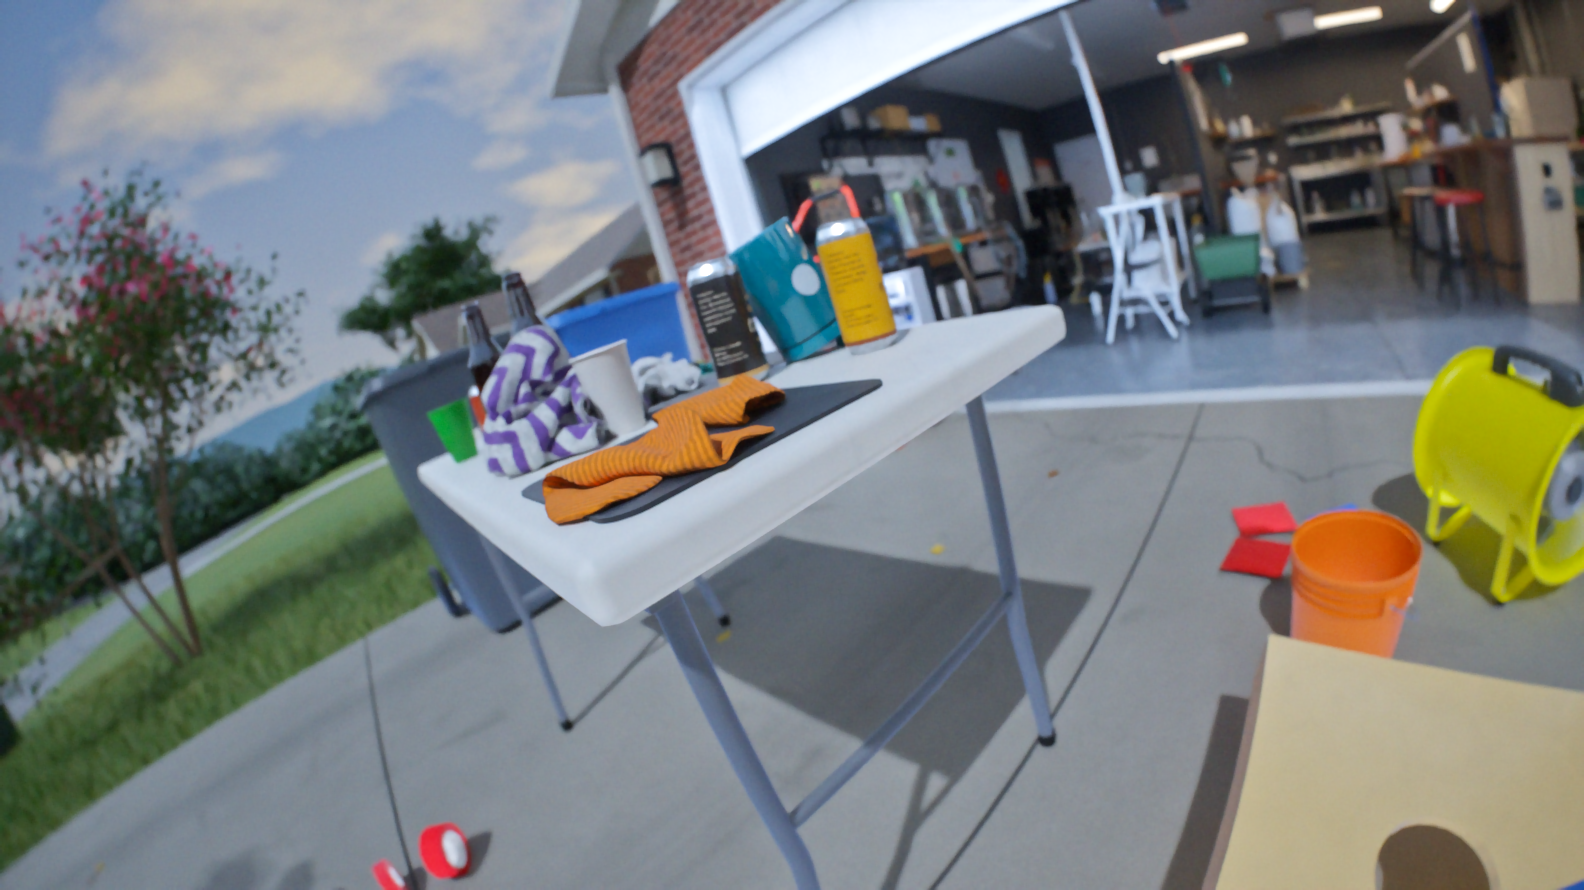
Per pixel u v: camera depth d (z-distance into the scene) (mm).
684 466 362
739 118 3389
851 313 664
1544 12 1944
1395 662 461
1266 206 3876
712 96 3318
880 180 5449
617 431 629
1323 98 5447
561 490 415
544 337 658
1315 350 2197
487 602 1859
